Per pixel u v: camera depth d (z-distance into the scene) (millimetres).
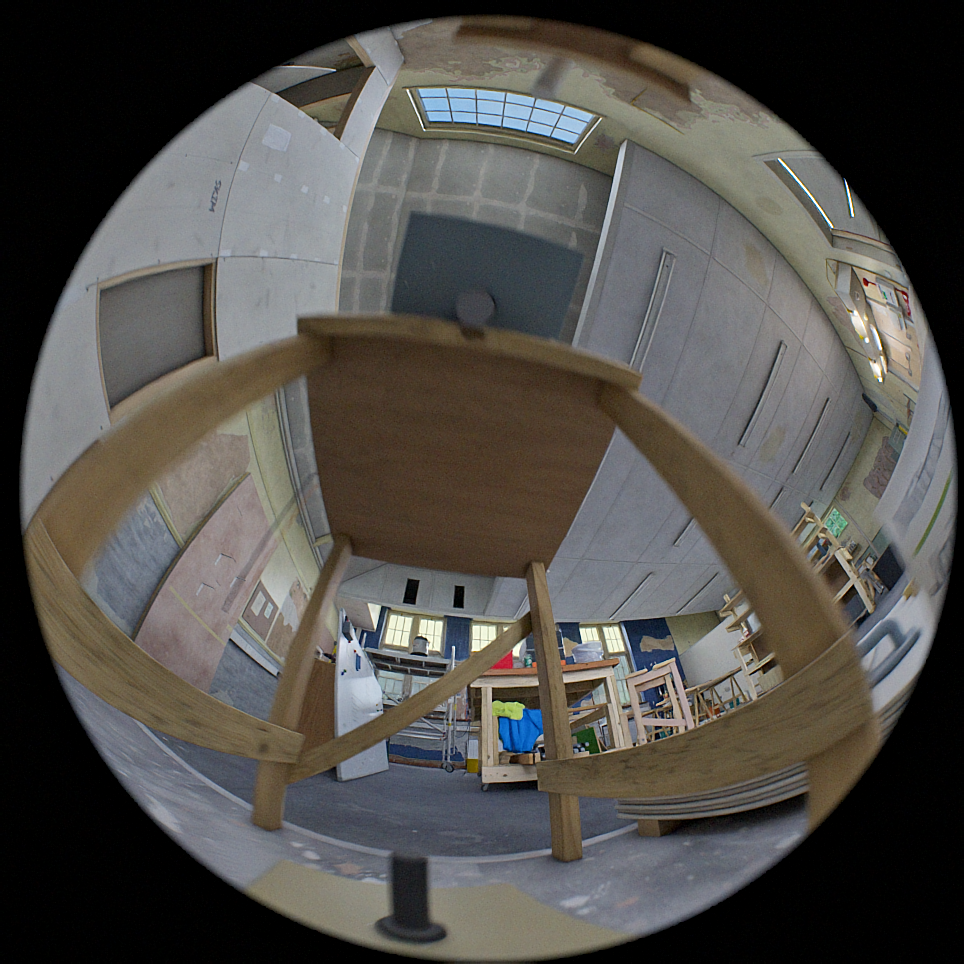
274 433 2922
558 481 623
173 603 1244
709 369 2631
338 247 1336
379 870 125
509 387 495
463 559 777
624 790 178
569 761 306
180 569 1396
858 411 2437
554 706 463
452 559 777
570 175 2036
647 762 174
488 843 310
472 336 381
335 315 346
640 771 175
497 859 216
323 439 545
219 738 133
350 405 504
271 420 2800
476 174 2084
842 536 3598
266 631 2853
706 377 2698
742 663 2206
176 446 150
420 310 446
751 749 82
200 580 1656
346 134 612
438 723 4815
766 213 931
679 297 2172
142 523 1008
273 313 1019
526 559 782
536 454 581
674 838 139
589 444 567
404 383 485
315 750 325
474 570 808
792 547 130
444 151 1817
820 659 66
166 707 78
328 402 496
